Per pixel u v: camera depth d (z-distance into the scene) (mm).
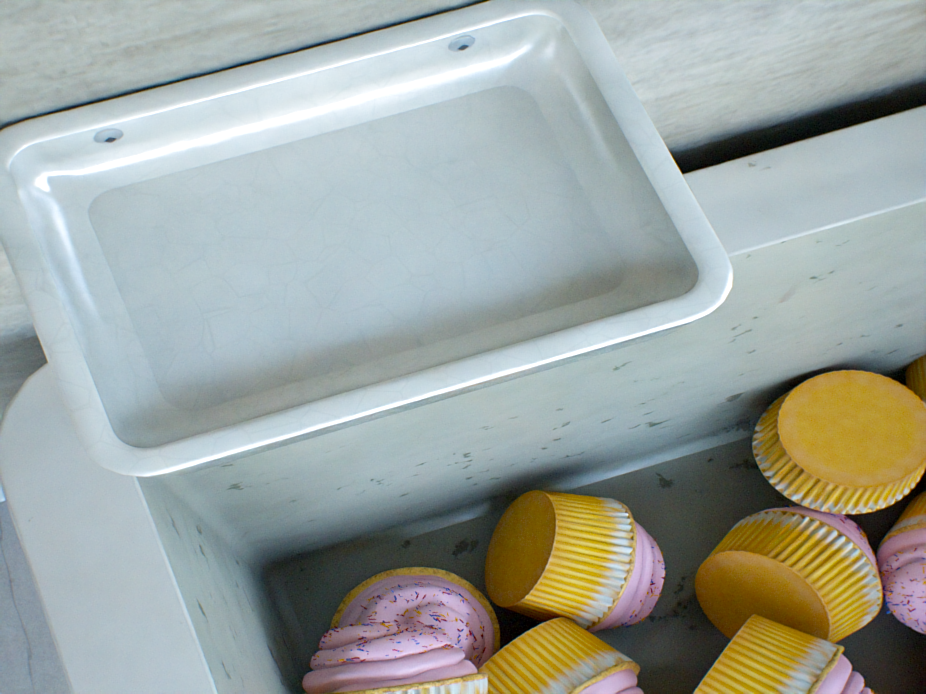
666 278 287
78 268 288
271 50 294
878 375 563
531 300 289
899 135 405
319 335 286
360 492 531
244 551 560
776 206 397
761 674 509
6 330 391
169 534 386
